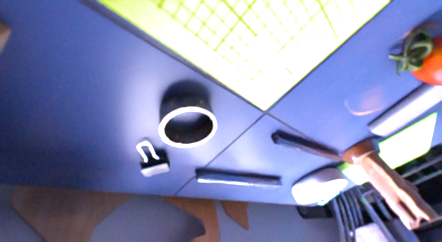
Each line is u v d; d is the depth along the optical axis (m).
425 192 1.574
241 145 0.275
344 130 0.326
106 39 0.130
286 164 0.368
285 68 0.187
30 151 0.183
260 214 0.690
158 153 0.237
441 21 0.199
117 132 0.194
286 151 0.327
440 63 0.184
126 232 0.369
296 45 0.170
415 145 0.491
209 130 0.204
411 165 1.432
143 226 0.397
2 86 0.134
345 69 0.215
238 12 0.137
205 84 0.179
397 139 0.421
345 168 0.477
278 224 0.726
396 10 0.175
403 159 0.562
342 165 0.453
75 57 0.133
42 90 0.143
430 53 0.190
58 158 0.199
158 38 0.135
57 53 0.128
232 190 0.393
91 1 0.114
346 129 0.326
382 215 1.724
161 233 0.412
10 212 0.284
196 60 0.155
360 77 0.232
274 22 0.149
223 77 0.175
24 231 0.282
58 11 0.112
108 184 0.258
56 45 0.125
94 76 0.146
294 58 0.181
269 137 0.279
